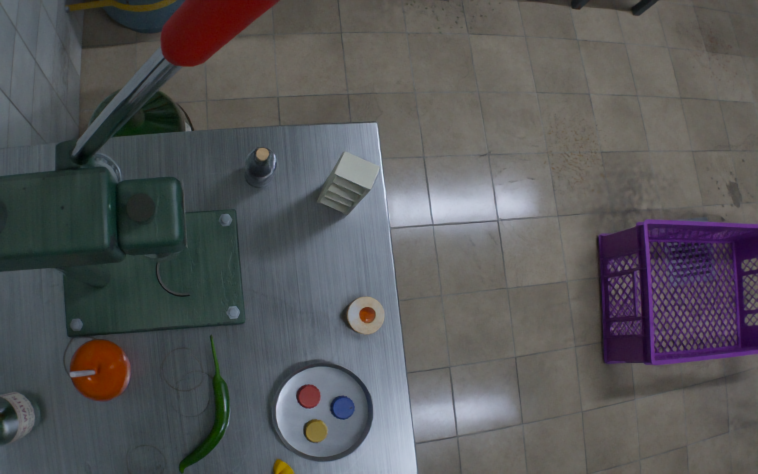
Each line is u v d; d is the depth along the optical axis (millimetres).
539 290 1847
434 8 1919
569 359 1836
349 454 800
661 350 1915
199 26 248
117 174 802
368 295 854
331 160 871
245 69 1752
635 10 2084
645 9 2057
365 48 1844
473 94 1899
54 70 1351
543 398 1799
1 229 382
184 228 456
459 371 1755
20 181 392
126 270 775
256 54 1766
